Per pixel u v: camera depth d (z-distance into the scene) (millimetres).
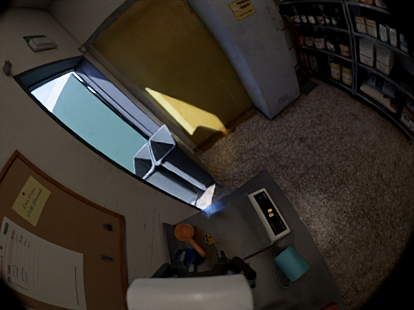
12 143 231
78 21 868
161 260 557
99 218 452
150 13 1113
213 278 54
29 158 295
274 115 1765
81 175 507
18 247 100
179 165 1364
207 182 1656
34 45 381
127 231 537
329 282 188
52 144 430
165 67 1551
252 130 1958
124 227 539
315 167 1149
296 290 252
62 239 262
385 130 616
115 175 704
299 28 1441
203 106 1979
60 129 507
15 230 122
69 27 860
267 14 965
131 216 619
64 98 1142
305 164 1242
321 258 277
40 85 585
